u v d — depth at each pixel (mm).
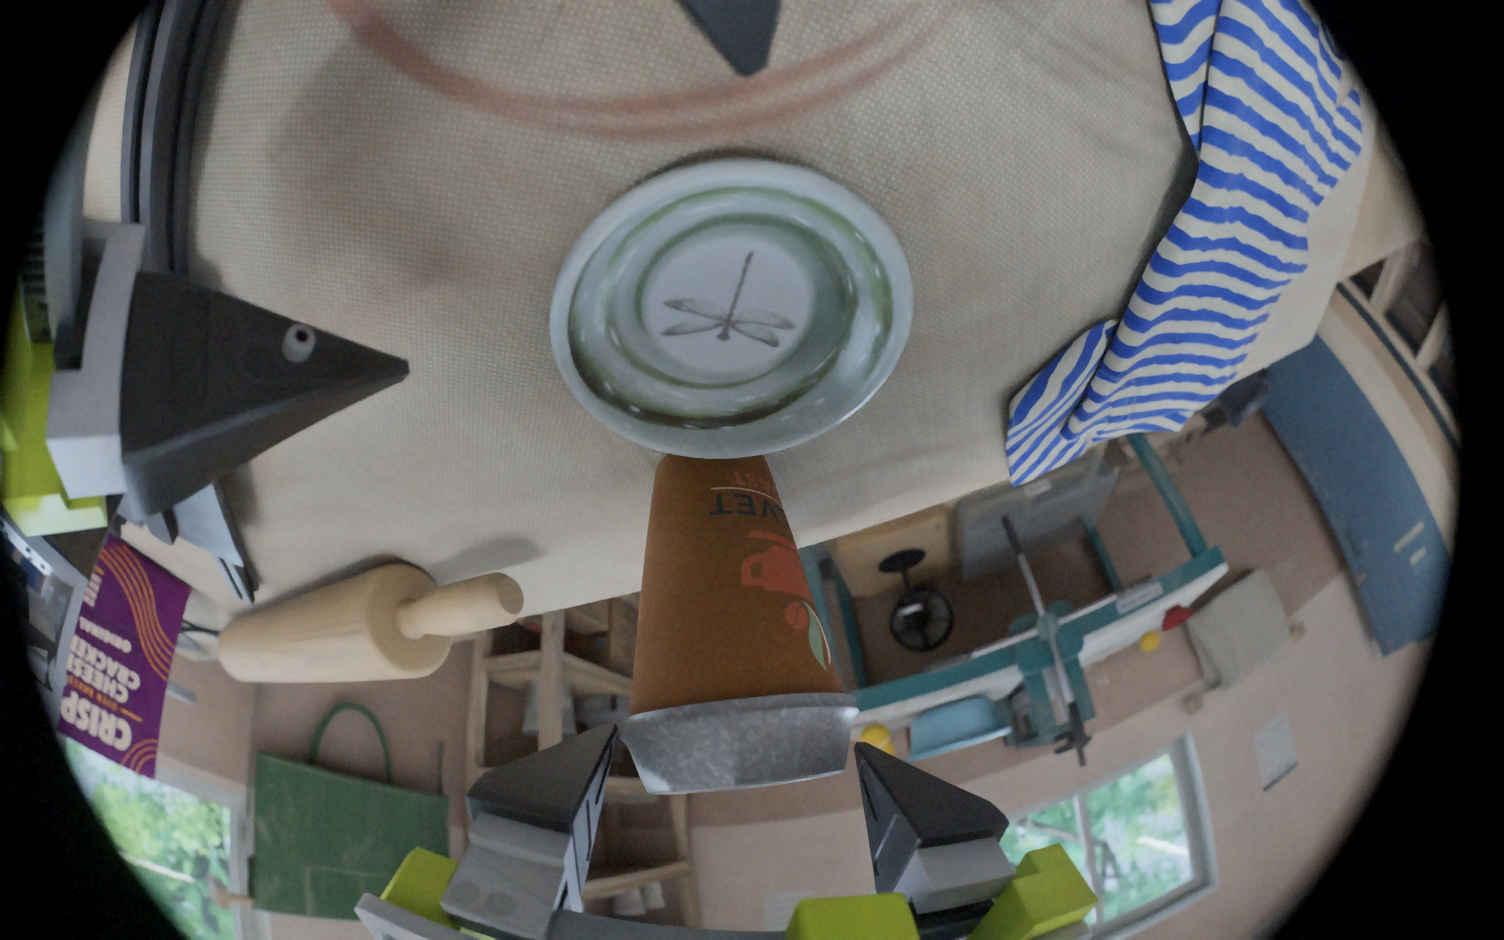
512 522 224
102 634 151
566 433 182
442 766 1208
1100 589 1615
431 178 101
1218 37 58
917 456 216
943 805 99
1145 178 110
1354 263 171
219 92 57
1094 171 111
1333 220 100
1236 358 165
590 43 84
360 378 74
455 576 264
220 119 63
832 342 146
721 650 131
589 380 135
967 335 163
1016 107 99
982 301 152
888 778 117
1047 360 176
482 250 121
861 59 92
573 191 113
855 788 1589
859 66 93
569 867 80
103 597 165
